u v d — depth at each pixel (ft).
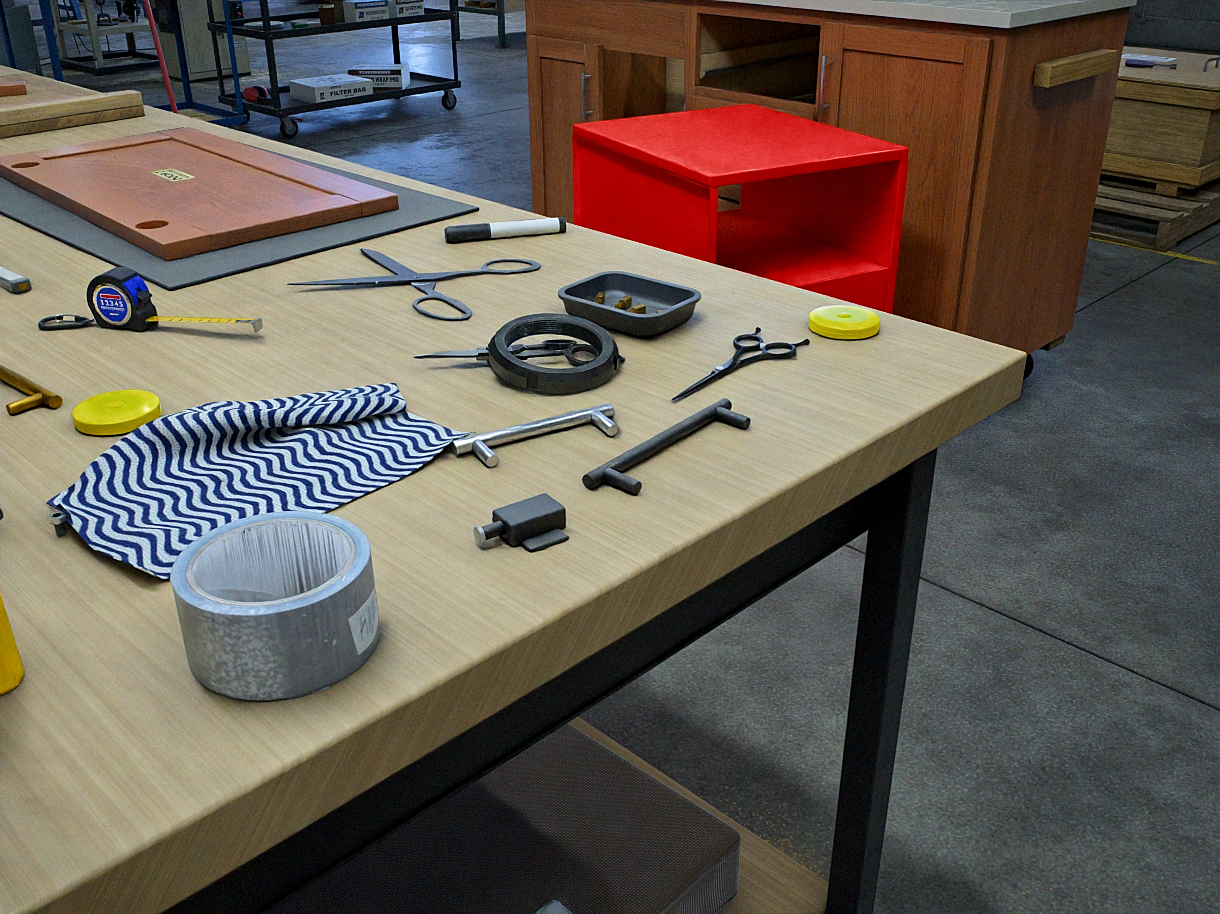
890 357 3.210
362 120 20.886
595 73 10.242
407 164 17.797
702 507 2.471
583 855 4.105
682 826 4.226
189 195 4.573
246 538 2.077
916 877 5.265
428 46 29.342
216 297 3.688
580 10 10.216
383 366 3.173
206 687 1.939
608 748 5.085
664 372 3.124
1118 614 7.092
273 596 2.151
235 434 2.727
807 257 8.062
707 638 6.903
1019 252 8.741
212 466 2.628
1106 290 12.435
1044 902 5.130
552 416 2.880
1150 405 9.807
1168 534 7.929
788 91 10.538
